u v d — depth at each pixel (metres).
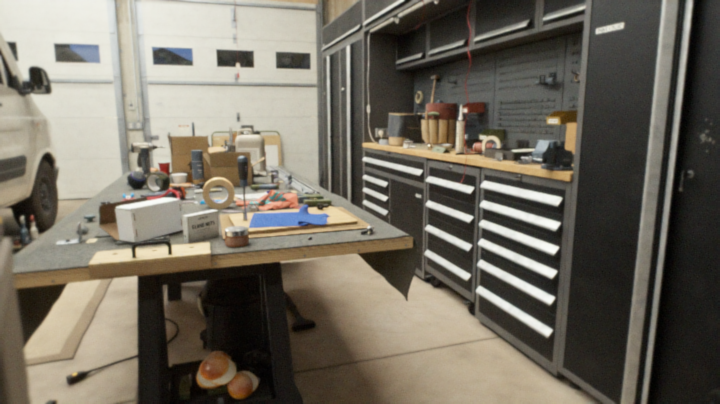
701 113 1.382
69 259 1.239
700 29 1.370
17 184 4.164
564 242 1.957
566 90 2.586
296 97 7.650
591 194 1.804
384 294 3.106
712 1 1.332
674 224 1.484
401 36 4.211
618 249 1.697
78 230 1.396
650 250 1.562
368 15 4.077
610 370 1.762
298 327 2.593
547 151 1.955
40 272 1.151
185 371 1.716
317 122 7.829
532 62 2.840
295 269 3.632
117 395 1.968
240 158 1.587
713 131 1.352
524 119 2.935
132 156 7.081
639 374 1.640
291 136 7.729
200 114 7.222
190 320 2.710
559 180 1.964
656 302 1.529
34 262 1.213
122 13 6.727
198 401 1.532
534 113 2.841
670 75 1.461
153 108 6.997
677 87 1.440
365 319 2.718
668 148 1.492
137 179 2.467
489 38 2.926
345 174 5.051
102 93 6.749
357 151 4.600
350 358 2.273
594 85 1.759
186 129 7.192
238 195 2.259
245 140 3.127
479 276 2.603
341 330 2.577
